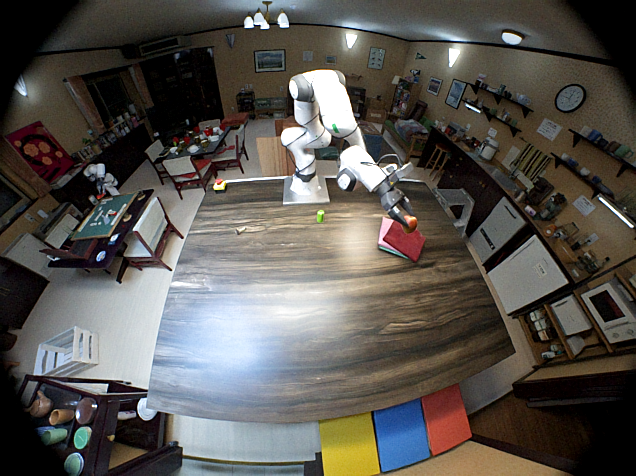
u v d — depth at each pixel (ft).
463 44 6.244
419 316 2.386
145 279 5.066
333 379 1.873
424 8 3.964
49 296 3.801
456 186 7.639
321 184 3.934
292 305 2.408
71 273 4.582
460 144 7.254
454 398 2.420
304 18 7.929
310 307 2.410
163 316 2.072
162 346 1.829
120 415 2.071
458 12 3.429
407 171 1.777
